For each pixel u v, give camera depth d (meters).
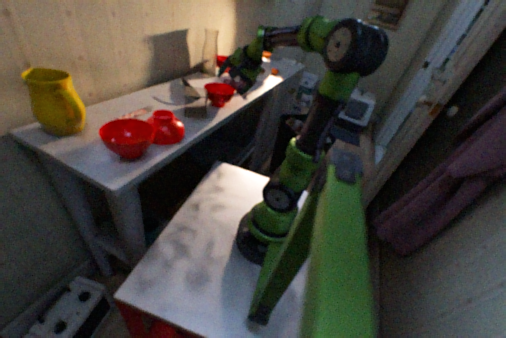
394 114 2.507
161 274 0.540
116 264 1.123
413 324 0.845
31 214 0.714
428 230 0.941
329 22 0.371
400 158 1.184
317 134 0.417
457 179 0.836
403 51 2.732
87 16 0.630
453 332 0.678
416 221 1.006
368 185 1.694
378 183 1.307
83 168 0.517
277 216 0.531
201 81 1.064
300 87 3.317
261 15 1.555
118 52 0.751
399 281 1.042
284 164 0.482
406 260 1.061
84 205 0.770
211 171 0.856
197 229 0.653
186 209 0.700
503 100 0.718
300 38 0.430
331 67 0.355
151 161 0.580
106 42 0.703
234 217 0.713
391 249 1.239
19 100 0.573
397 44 2.723
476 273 0.690
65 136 0.588
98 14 0.653
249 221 0.590
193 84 1.018
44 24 0.556
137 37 0.790
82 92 0.700
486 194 0.785
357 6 2.701
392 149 1.577
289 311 0.533
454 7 2.076
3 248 0.682
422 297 0.860
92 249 0.895
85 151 0.560
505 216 0.681
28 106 0.594
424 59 2.198
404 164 1.582
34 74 0.541
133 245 0.685
